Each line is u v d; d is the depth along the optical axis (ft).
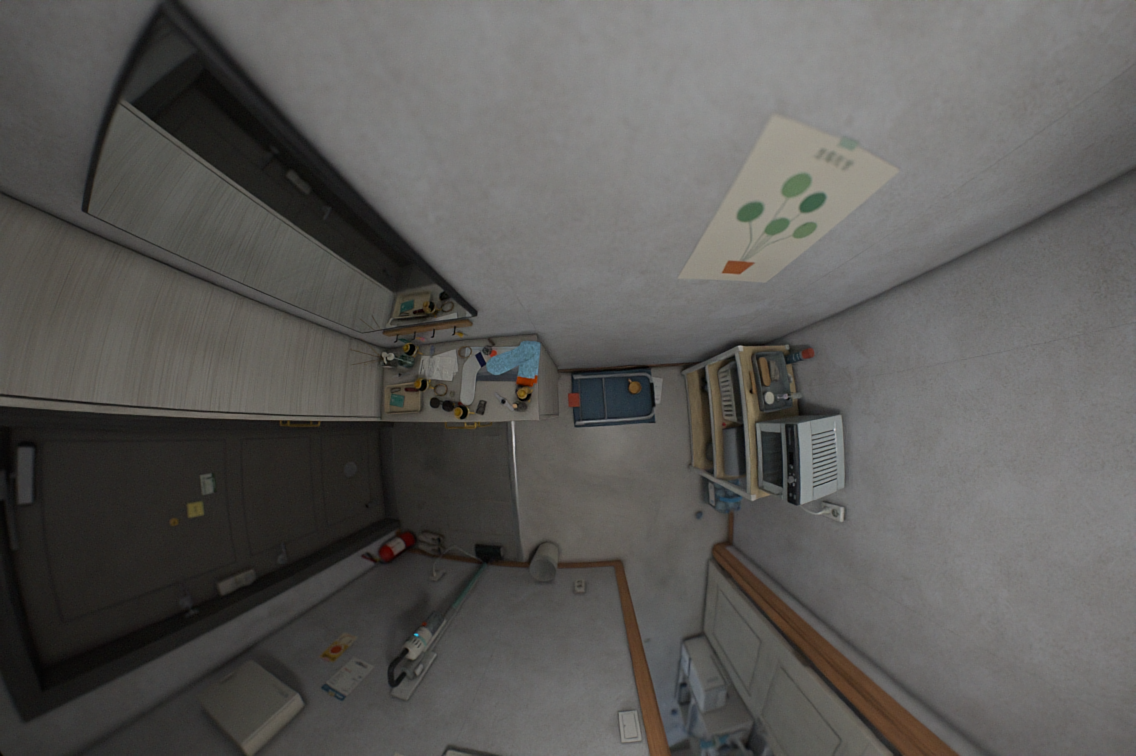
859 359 2.168
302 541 2.697
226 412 0.918
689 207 1.104
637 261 1.646
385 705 1.128
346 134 0.476
